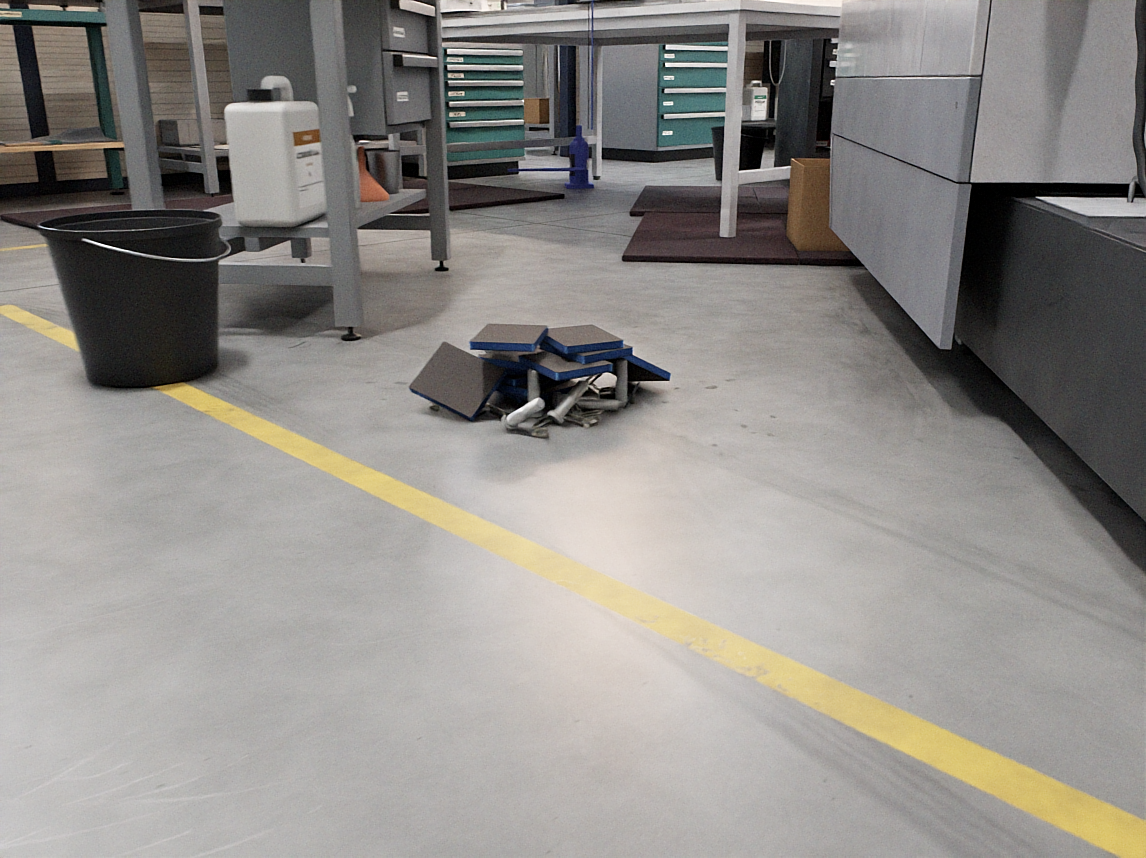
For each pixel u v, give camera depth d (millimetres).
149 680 896
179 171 5091
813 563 1109
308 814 732
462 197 4367
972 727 828
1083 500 1272
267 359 1923
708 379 1788
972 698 867
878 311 2306
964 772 773
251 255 3063
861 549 1141
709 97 6562
